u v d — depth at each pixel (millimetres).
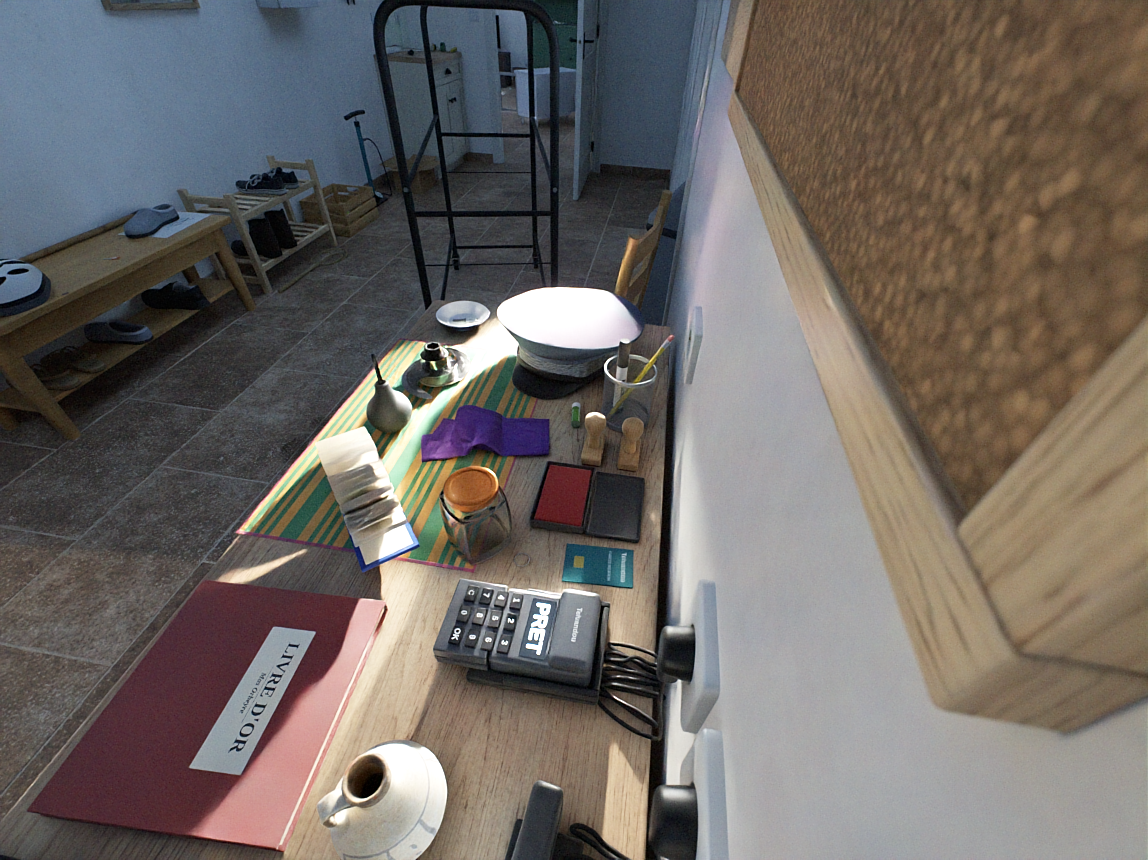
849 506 166
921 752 114
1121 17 69
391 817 354
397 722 466
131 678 469
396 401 731
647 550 622
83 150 1968
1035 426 74
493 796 427
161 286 2359
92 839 395
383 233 3332
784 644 208
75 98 1918
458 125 4378
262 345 2268
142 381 2035
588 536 635
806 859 163
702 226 822
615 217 3761
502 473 709
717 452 416
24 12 1736
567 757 451
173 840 397
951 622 79
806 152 215
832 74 194
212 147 2525
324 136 3338
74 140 1933
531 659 474
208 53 2435
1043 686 70
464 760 446
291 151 3062
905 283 117
